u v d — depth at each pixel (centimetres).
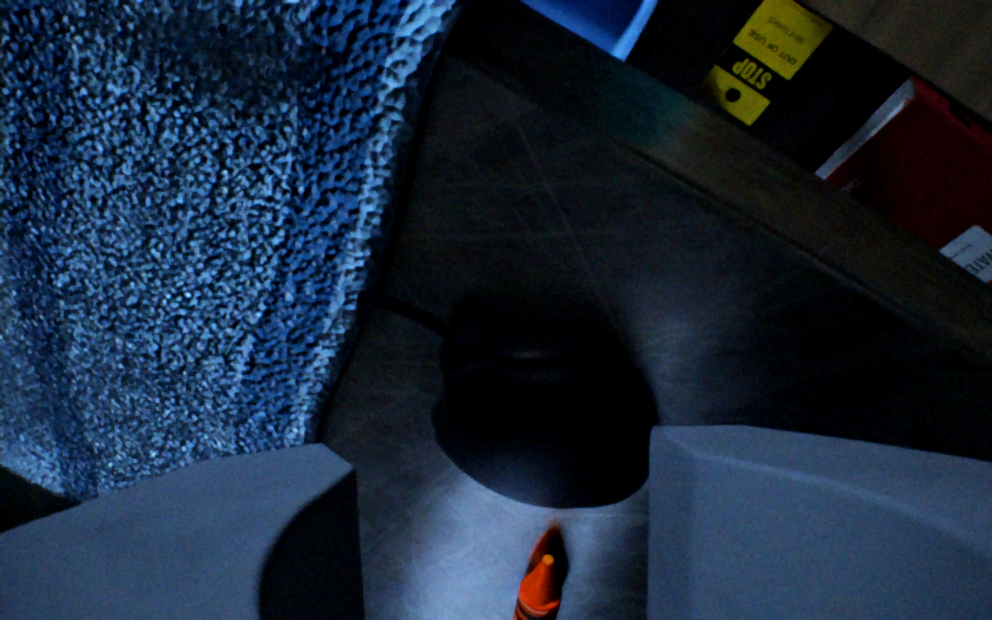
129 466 27.3
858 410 17.2
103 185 18.8
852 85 78.8
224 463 7.9
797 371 17.0
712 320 16.7
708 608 6.9
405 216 17.3
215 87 15.9
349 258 17.8
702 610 7.0
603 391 17.7
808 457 6.5
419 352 20.0
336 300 18.9
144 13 14.8
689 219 15.3
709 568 6.9
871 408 17.0
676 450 7.8
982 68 20.3
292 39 14.5
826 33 76.1
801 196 17.1
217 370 22.3
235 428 23.8
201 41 15.0
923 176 73.6
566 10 82.0
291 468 7.0
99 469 28.4
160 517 5.2
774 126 84.0
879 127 74.8
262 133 16.4
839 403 17.2
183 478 7.1
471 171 16.1
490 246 17.1
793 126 83.4
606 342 18.0
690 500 7.2
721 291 16.2
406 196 16.9
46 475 29.7
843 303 15.6
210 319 20.9
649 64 83.6
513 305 18.1
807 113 82.0
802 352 16.6
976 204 73.5
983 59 20.1
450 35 15.1
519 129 15.1
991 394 15.9
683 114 17.4
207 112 16.4
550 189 15.8
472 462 19.4
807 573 5.7
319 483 6.1
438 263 17.9
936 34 20.1
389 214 16.7
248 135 16.6
